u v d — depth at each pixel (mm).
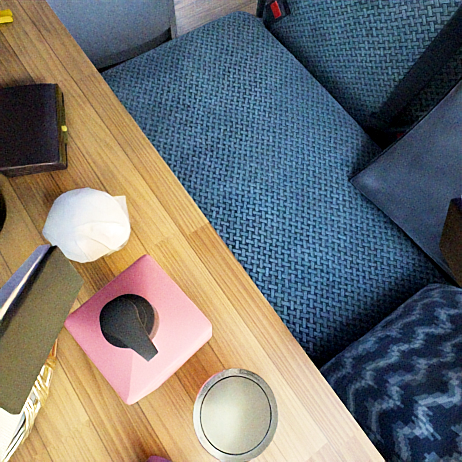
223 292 389
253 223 714
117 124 453
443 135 589
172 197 423
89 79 474
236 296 388
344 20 775
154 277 262
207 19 1656
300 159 774
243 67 854
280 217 723
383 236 726
